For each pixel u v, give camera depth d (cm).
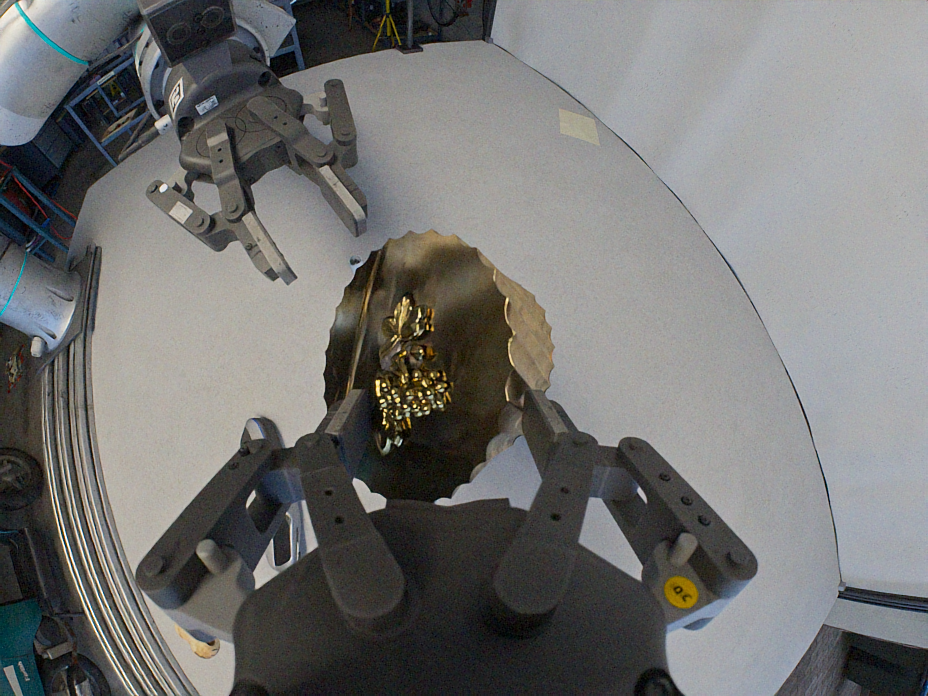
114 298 30.6
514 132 49.3
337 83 13.3
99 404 25.3
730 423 35.1
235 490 6.0
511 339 10.4
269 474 7.6
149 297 31.7
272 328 32.7
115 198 37.0
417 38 204.2
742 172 34.8
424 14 209.4
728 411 35.7
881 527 18.6
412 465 12.1
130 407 26.4
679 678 21.4
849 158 17.0
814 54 13.0
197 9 5.3
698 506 5.7
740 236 41.1
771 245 36.1
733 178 36.9
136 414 26.4
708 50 26.8
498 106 52.2
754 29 17.9
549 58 56.4
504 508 6.6
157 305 31.5
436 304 11.9
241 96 11.5
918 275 12.3
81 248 32.3
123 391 26.8
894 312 17.4
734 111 30.0
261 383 30.5
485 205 41.9
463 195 42.1
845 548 26.2
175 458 25.9
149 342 29.7
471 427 10.9
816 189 24.3
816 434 35.3
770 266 37.7
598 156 50.1
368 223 38.8
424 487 11.8
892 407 19.3
